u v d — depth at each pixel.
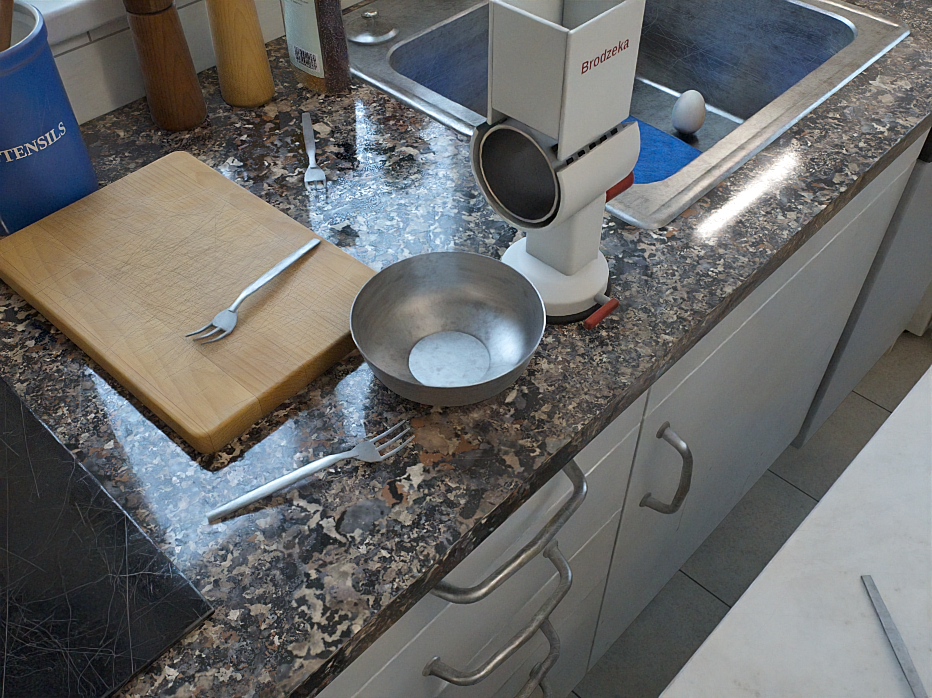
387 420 0.631
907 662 0.616
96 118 0.905
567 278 0.689
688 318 0.701
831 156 0.854
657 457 0.964
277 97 0.932
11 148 0.717
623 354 0.674
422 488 0.590
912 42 1.010
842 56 0.984
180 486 0.592
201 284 0.698
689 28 1.196
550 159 0.576
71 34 0.831
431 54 1.053
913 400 0.791
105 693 0.490
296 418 0.632
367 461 0.600
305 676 0.502
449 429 0.625
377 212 0.796
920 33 1.025
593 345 0.681
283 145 0.871
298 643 0.516
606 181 0.611
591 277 0.695
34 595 0.531
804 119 0.900
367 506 0.581
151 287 0.696
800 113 0.901
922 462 0.744
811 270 1.044
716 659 0.626
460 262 0.682
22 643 0.510
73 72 0.863
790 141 0.872
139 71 0.914
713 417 1.057
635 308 0.709
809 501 1.662
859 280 1.282
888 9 1.067
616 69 0.566
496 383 0.596
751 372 1.083
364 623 0.524
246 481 0.595
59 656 0.505
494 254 0.756
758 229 0.778
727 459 1.240
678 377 0.871
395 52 1.007
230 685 0.499
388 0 1.079
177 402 0.614
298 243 0.732
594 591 1.062
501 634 0.873
